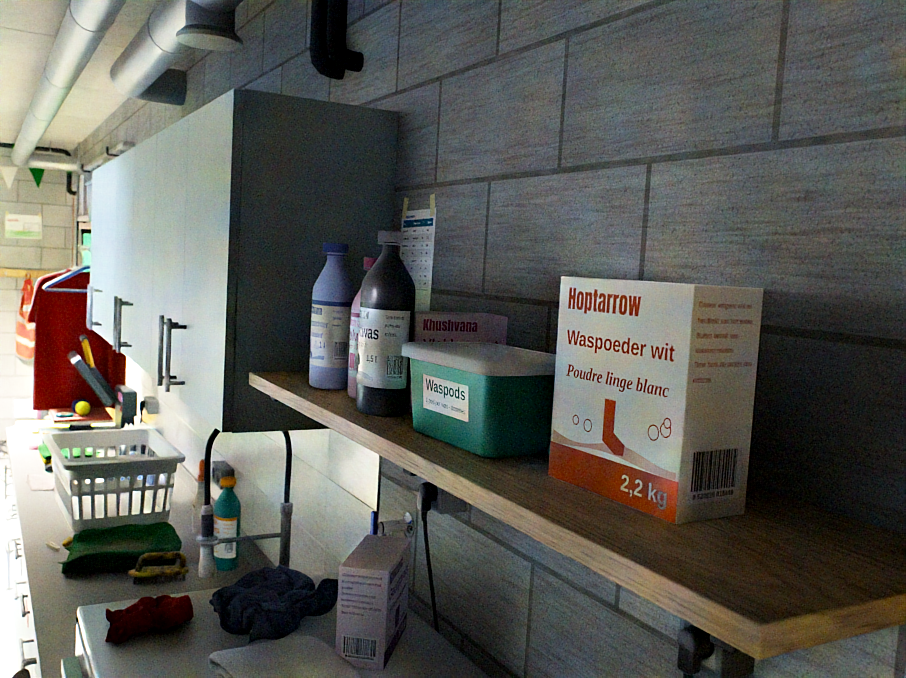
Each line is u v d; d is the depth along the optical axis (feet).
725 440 2.663
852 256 2.794
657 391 2.648
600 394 2.868
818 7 2.917
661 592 2.136
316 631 4.843
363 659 4.430
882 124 2.706
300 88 7.634
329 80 7.001
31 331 25.659
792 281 2.999
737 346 2.649
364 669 4.426
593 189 3.976
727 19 3.273
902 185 2.645
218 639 4.673
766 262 3.098
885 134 2.696
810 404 2.928
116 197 9.760
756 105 3.146
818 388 2.901
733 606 1.960
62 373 14.186
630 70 3.758
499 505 2.801
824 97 2.893
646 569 2.186
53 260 26.320
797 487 2.971
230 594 4.978
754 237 3.148
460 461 3.257
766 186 3.102
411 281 4.104
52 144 25.115
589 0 4.017
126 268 9.044
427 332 4.245
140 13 10.521
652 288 2.668
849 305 2.801
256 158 5.391
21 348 25.817
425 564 5.419
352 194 5.723
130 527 9.022
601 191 3.925
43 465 11.871
